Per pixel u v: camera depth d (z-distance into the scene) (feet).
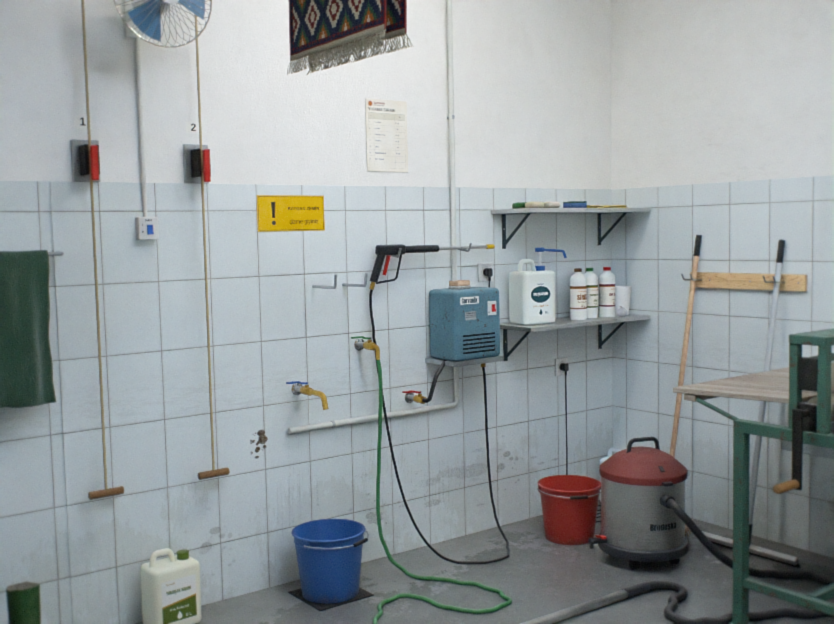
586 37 15.420
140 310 11.195
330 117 12.634
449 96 13.693
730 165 14.110
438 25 13.624
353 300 12.966
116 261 10.996
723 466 14.518
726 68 14.057
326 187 12.622
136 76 11.052
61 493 10.776
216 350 11.799
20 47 10.280
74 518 10.858
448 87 13.697
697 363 14.772
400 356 13.487
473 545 13.924
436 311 13.517
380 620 11.330
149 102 11.160
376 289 13.183
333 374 12.835
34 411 10.554
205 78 11.559
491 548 13.783
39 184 10.463
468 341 13.363
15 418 10.437
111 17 10.846
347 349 12.949
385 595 12.093
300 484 12.615
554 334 15.291
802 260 13.268
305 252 12.482
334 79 12.641
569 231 15.376
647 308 15.476
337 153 12.727
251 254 12.017
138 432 11.256
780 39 13.343
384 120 13.136
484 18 14.125
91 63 10.738
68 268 10.676
